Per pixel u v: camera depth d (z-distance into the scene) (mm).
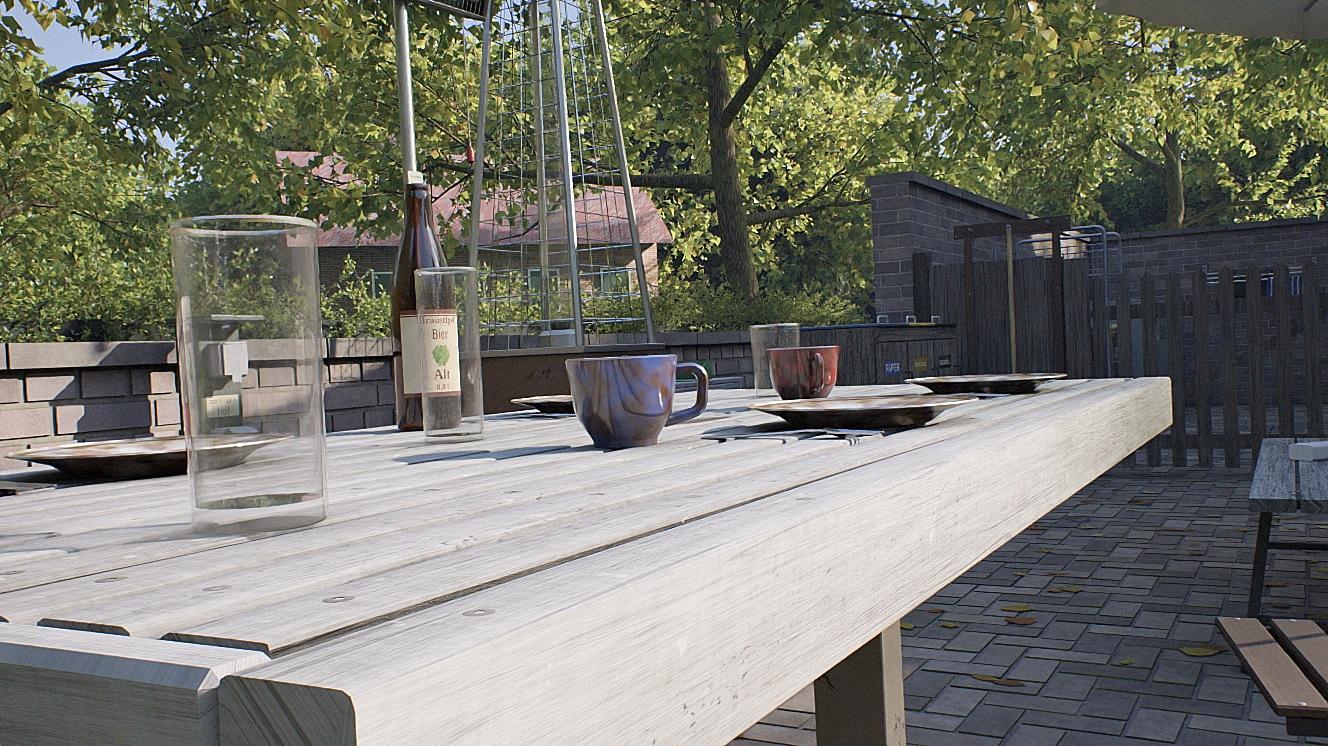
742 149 45493
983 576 3964
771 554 433
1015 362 6657
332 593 353
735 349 5611
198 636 306
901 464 640
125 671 284
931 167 20187
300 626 310
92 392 2655
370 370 3427
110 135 23995
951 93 22808
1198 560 4089
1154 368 6370
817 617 471
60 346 2560
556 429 1099
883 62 38329
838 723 1543
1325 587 3601
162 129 23438
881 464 645
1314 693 1181
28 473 881
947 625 3303
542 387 3364
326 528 497
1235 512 5102
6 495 731
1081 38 14387
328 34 15058
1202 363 6251
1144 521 4963
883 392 1559
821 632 474
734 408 1328
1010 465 775
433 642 284
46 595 376
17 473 887
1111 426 1157
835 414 895
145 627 325
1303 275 6003
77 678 291
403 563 415
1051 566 4091
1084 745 2318
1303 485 2713
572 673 316
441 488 631
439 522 514
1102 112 29426
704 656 384
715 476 634
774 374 1313
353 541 468
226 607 349
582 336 3311
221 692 266
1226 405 6204
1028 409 1085
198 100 25426
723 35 15322
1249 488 5821
